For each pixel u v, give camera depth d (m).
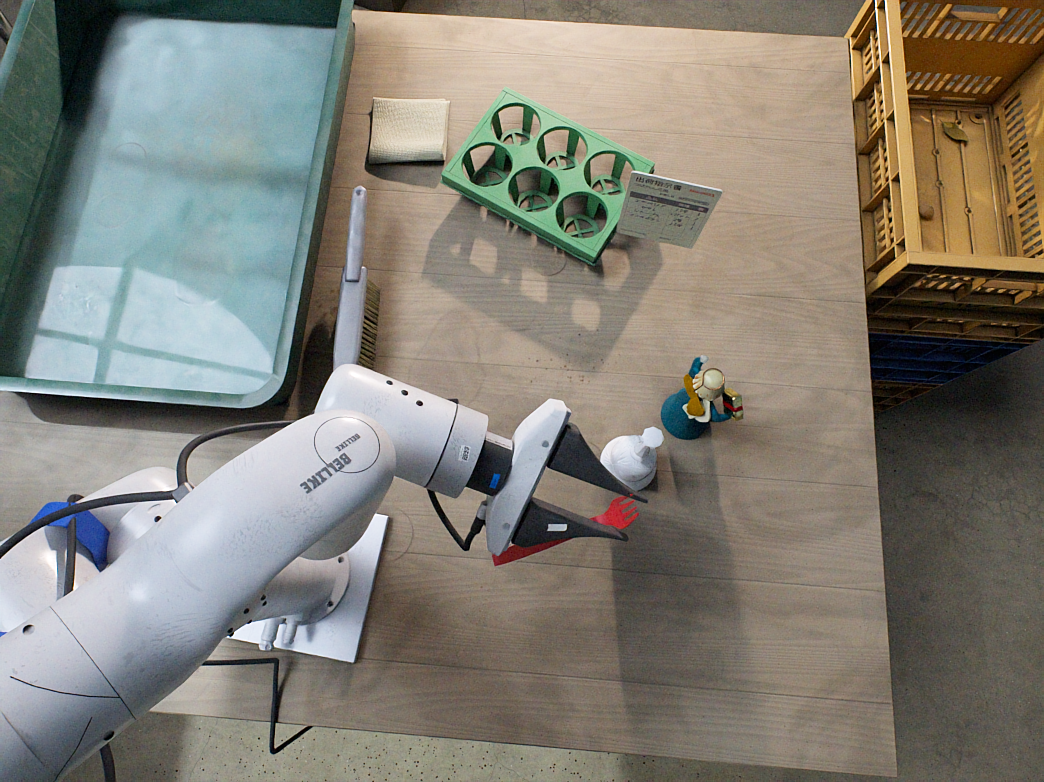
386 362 0.945
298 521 0.394
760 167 1.025
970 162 1.270
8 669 0.340
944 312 1.094
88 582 0.390
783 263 0.980
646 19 2.023
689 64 1.078
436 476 0.524
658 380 0.934
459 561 0.870
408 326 0.959
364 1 2.018
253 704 0.825
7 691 0.334
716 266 0.980
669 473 0.898
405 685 0.830
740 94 1.061
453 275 0.980
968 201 1.243
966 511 1.616
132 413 0.928
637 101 1.059
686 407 0.841
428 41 1.095
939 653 1.529
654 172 1.024
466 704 0.823
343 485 0.415
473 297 0.971
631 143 1.038
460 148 0.979
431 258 0.988
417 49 1.091
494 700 0.824
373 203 1.014
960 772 1.463
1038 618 1.548
